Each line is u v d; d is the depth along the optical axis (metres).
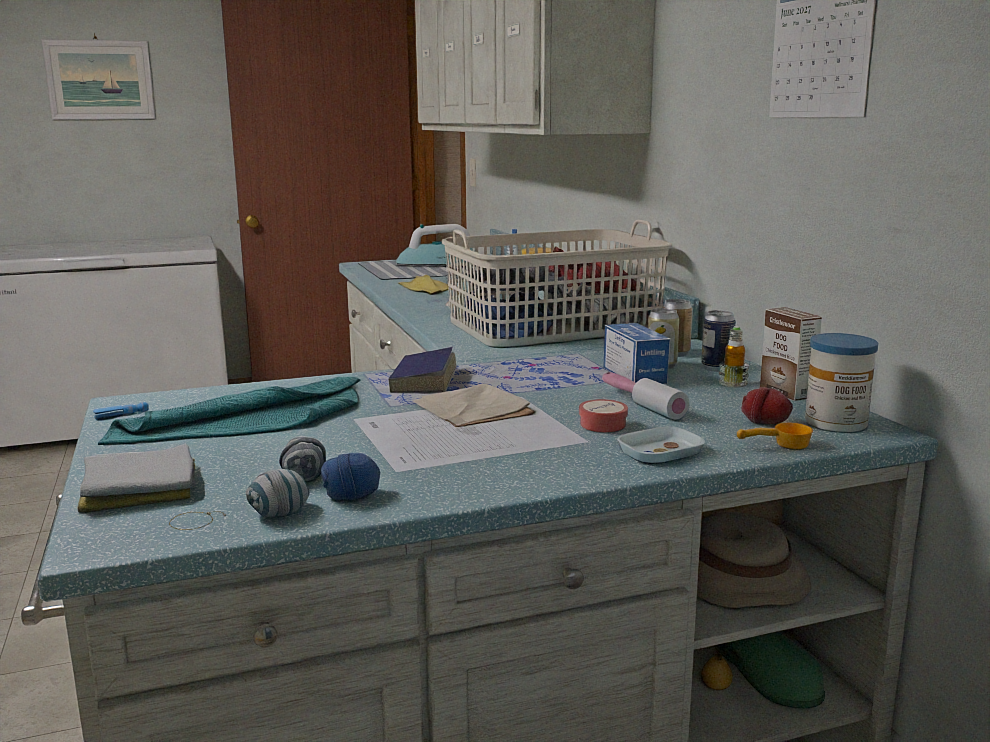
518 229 3.335
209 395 1.771
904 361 1.581
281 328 4.683
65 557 1.119
